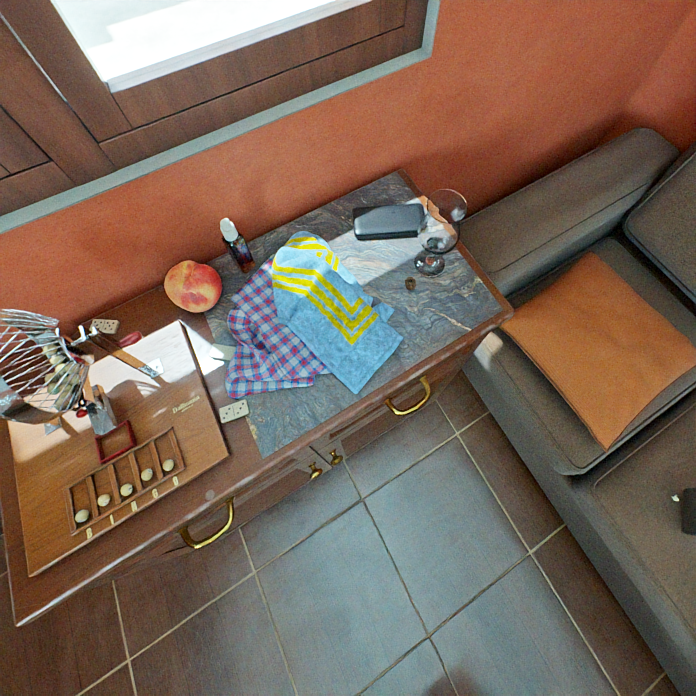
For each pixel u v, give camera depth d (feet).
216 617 3.720
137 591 3.817
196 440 1.843
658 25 3.115
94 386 1.820
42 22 1.263
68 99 1.460
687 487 2.891
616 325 2.975
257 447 1.877
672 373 2.916
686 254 3.211
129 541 1.713
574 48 2.749
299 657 3.586
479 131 2.925
